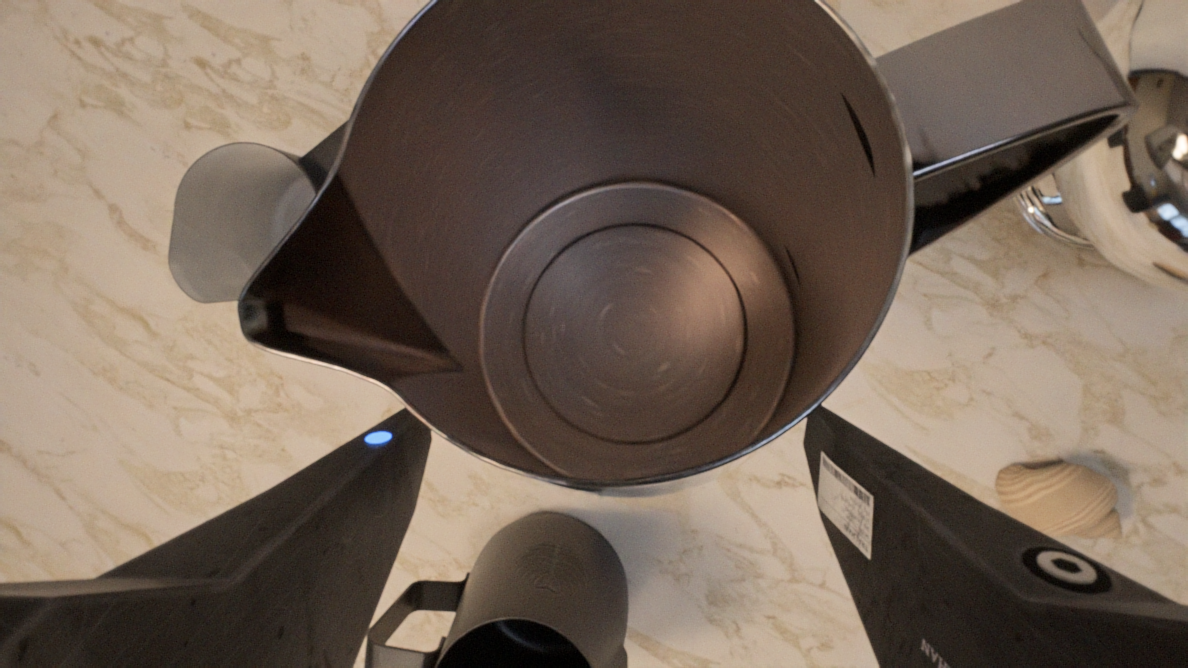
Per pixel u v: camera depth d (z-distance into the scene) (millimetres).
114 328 389
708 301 187
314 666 89
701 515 373
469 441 94
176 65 373
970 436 358
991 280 350
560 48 120
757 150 143
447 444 380
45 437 399
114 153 380
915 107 92
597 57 125
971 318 352
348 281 108
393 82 98
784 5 92
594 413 185
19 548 407
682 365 184
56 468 400
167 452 394
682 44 118
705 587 376
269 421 387
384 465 106
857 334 90
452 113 119
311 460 387
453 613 389
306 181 371
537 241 197
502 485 380
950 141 90
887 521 93
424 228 133
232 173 316
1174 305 344
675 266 190
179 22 370
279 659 82
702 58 120
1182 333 345
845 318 112
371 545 103
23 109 382
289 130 371
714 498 371
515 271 196
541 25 111
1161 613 56
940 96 91
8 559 408
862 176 100
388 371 99
